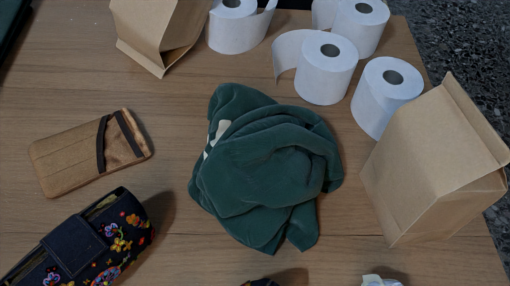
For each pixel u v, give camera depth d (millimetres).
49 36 736
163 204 556
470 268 537
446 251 549
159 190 568
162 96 673
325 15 790
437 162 436
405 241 529
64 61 702
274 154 514
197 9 661
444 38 2102
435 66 1963
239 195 488
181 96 676
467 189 429
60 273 404
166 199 561
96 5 801
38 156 566
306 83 666
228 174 490
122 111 626
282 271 514
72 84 672
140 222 466
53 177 548
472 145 418
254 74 722
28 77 673
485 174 400
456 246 555
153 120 641
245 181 492
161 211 549
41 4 788
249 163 501
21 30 739
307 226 532
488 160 403
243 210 498
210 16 697
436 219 483
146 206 552
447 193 422
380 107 593
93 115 637
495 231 1450
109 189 562
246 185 489
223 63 732
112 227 437
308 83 662
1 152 583
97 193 557
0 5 725
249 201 490
